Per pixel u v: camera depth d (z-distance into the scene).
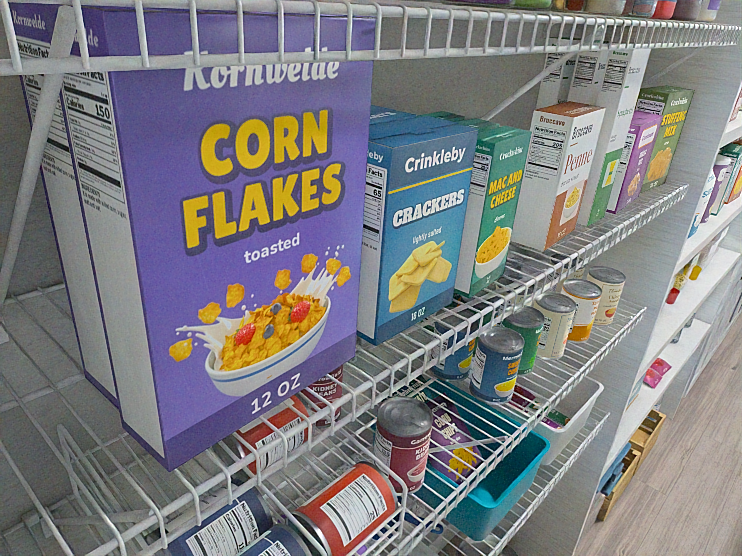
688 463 2.359
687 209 1.196
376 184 0.466
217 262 0.347
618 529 2.033
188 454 0.387
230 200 0.338
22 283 0.581
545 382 1.431
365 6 0.326
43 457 0.672
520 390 1.437
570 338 1.113
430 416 0.732
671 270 1.257
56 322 0.623
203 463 0.885
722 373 2.980
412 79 0.925
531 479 1.152
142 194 0.292
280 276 0.397
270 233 0.374
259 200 0.356
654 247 1.267
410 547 0.699
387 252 0.489
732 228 2.195
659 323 1.653
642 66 0.795
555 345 1.041
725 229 2.118
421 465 0.734
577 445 1.576
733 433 2.550
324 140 0.384
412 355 0.527
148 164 0.288
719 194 1.566
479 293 1.053
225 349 0.379
